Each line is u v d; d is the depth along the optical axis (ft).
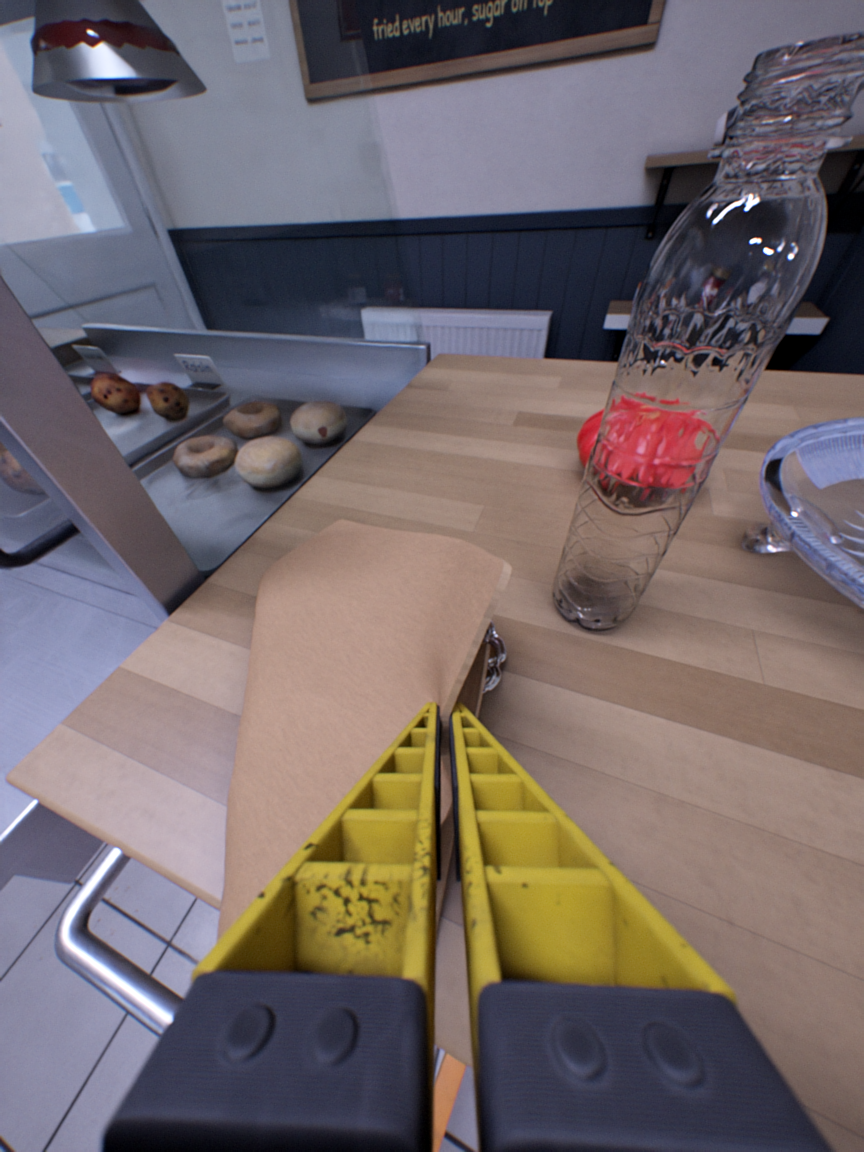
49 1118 2.350
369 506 1.243
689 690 0.759
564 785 0.657
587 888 0.192
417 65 4.030
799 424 1.426
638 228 4.270
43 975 2.773
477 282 5.127
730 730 0.703
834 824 0.600
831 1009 0.476
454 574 0.562
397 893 0.198
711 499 1.160
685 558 1.001
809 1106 0.431
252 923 0.172
